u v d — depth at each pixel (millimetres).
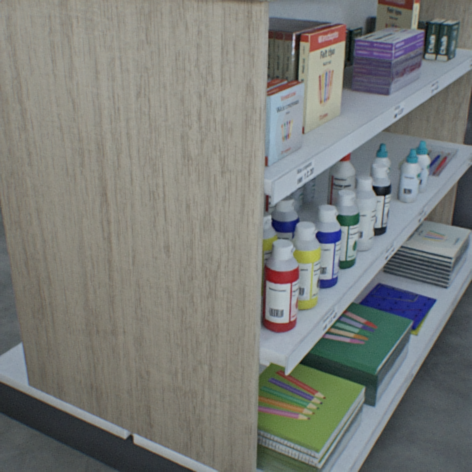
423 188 1685
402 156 1951
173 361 1164
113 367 1254
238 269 1017
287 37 1106
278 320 1098
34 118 1123
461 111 2034
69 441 1421
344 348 1395
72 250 1194
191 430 1206
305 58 1105
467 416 1536
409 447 1443
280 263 1066
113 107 1028
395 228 1495
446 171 1841
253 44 871
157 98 979
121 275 1152
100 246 1153
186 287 1085
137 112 1007
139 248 1107
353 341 1419
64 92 1068
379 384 1368
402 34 1473
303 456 1148
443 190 1755
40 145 1139
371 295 1733
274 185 954
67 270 1220
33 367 1387
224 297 1052
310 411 1227
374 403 1373
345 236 1283
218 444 1183
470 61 1855
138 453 1313
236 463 1177
